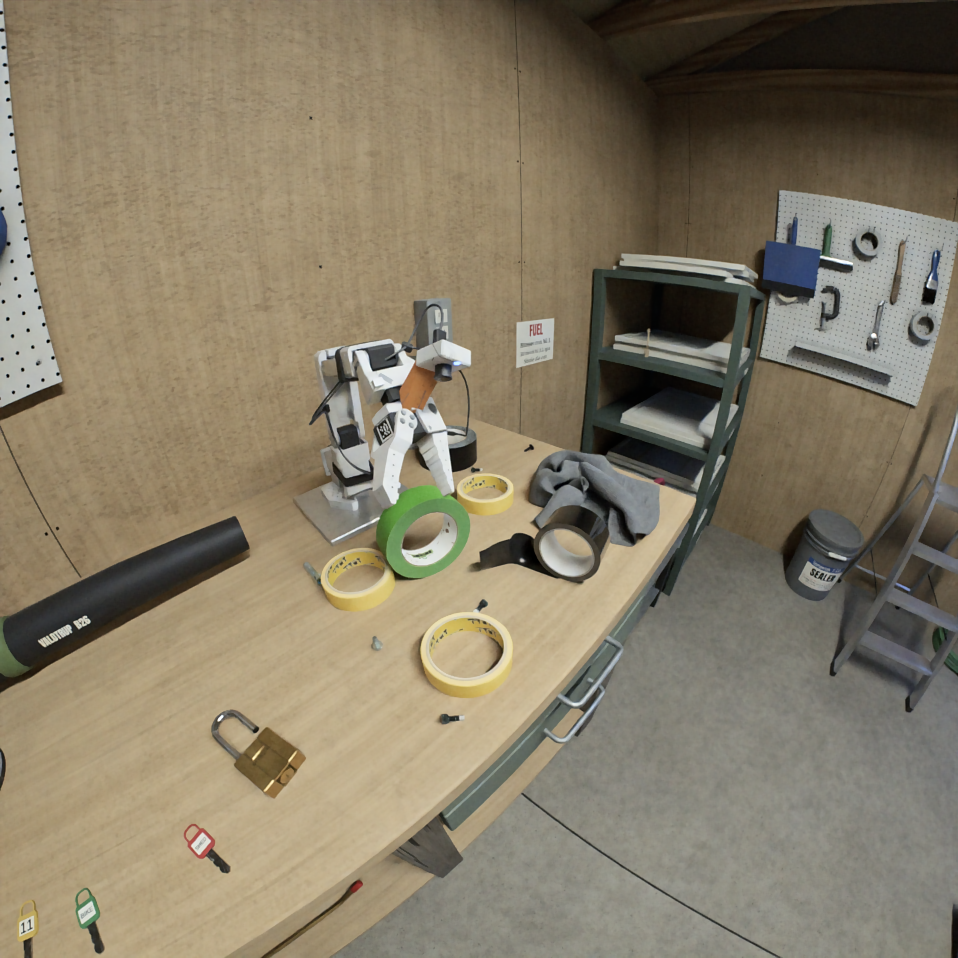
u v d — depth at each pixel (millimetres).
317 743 286
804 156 910
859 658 1057
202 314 495
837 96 669
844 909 371
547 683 345
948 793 471
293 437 705
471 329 946
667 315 1733
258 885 166
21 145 180
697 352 1200
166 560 392
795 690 1031
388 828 224
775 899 472
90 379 393
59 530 404
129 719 266
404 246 718
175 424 524
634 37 876
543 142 853
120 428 453
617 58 899
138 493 504
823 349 1161
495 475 663
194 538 427
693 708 1071
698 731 993
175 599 429
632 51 964
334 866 191
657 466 1574
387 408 338
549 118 827
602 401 1648
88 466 426
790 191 1021
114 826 168
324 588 434
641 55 988
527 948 507
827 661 1095
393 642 395
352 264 655
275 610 428
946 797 465
